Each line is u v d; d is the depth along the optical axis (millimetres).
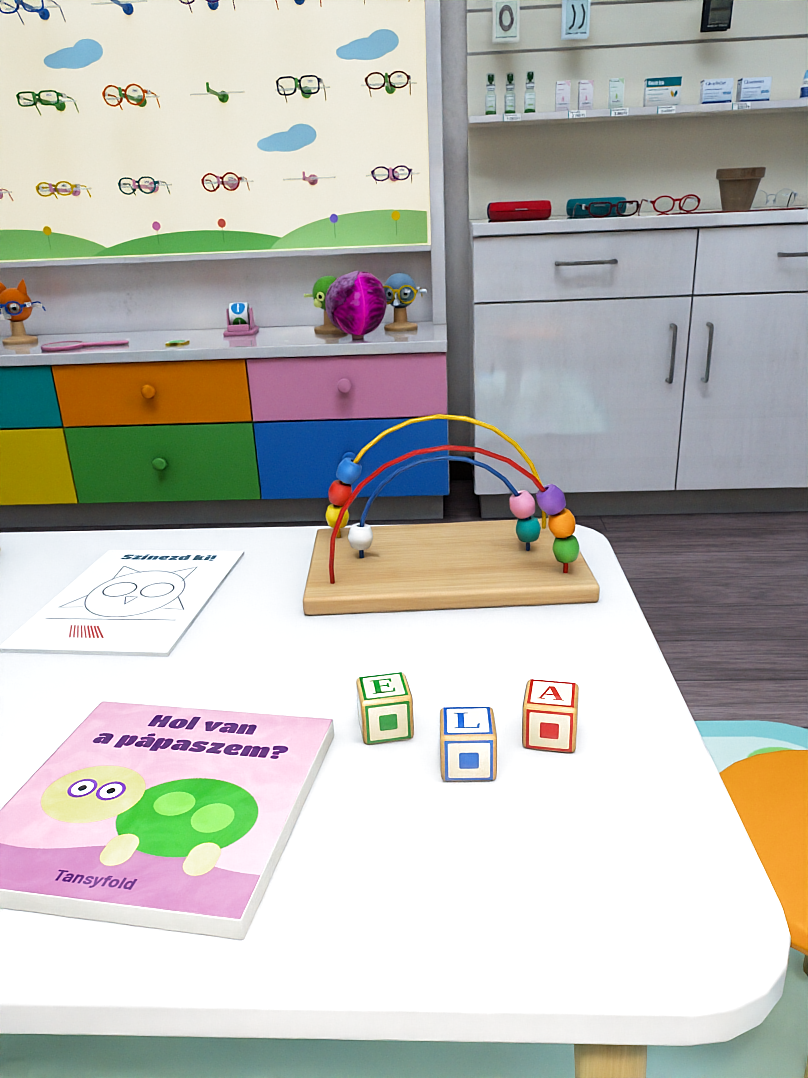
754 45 2206
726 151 2305
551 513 714
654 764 517
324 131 2309
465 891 428
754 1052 880
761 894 419
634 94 2263
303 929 410
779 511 2343
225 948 401
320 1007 372
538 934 401
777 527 2237
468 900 423
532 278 2079
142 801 483
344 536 846
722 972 378
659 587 1927
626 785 500
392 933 406
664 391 2171
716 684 1540
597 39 2218
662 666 623
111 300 2515
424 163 2327
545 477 2277
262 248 2435
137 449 2304
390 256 2427
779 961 382
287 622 714
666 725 554
